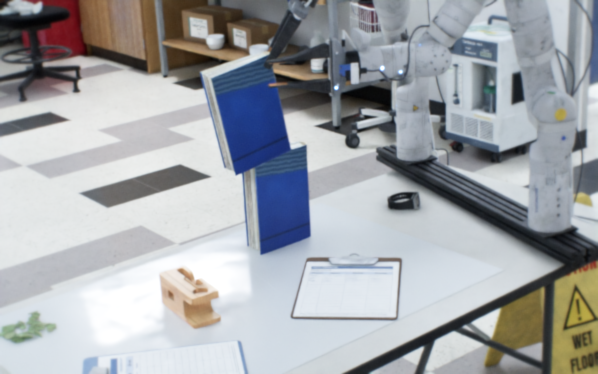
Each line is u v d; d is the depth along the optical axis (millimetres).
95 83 7401
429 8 6009
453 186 2834
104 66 7878
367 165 5454
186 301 2249
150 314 2303
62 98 7061
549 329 2759
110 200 5166
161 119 6460
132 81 7399
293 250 2589
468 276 2398
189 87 7158
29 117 6661
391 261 2488
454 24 2281
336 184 5211
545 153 2427
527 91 2445
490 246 2552
